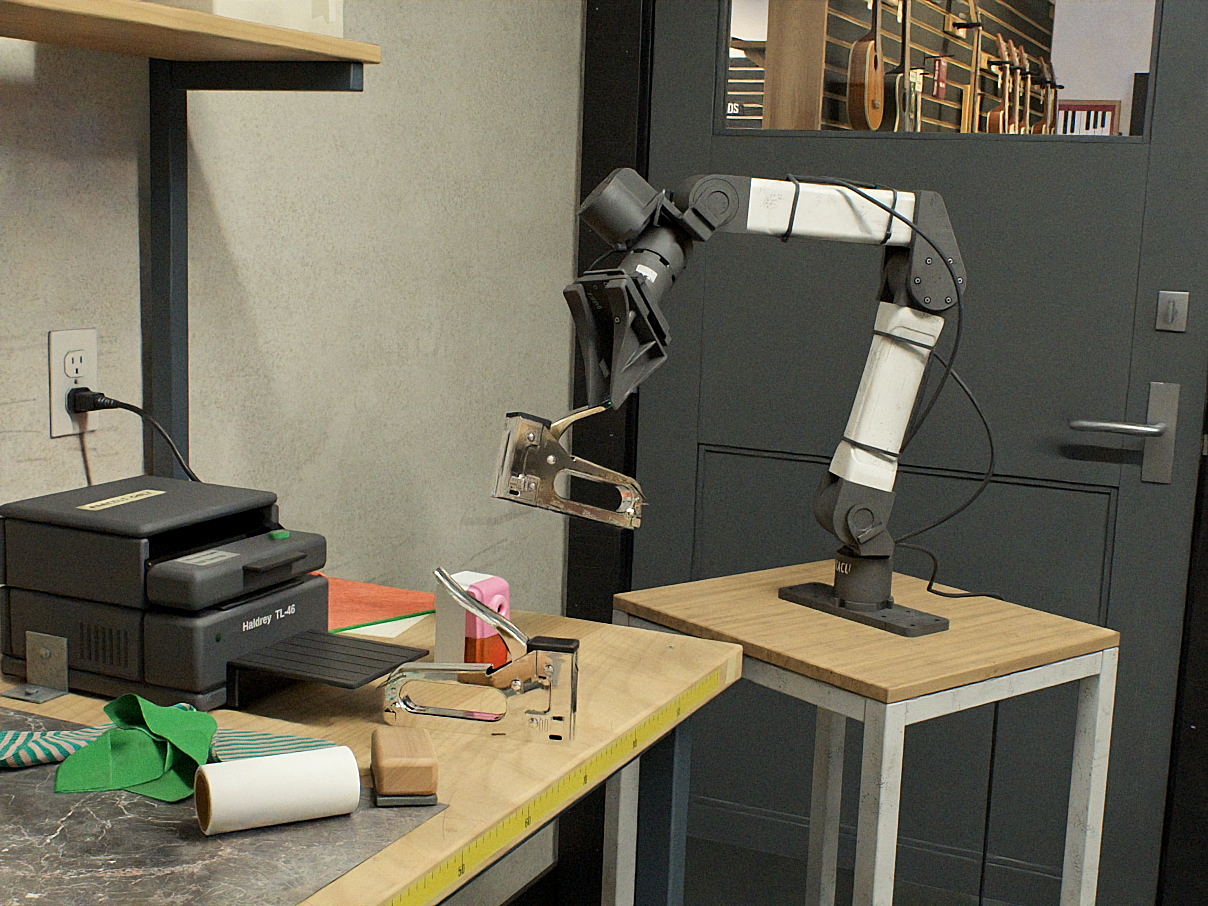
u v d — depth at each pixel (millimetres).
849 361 2656
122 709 1248
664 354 1591
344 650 1383
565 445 2884
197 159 1887
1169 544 2480
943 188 2553
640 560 2868
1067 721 2595
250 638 1368
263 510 1483
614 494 2843
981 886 1938
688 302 2763
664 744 1581
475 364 2550
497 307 2598
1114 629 2532
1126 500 2498
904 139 2569
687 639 1616
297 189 2072
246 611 1359
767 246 2690
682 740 1587
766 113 4511
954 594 1839
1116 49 9253
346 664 1342
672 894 1606
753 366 2729
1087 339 2491
